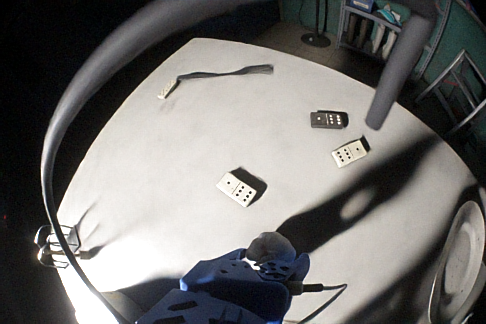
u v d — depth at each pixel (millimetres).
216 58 341
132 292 181
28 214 928
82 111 1471
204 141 257
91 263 211
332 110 234
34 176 1259
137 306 165
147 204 235
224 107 275
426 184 155
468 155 587
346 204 182
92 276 199
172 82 326
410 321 75
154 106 319
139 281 188
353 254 156
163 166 255
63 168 1503
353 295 134
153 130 291
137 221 227
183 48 400
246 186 209
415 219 145
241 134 248
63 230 256
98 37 1349
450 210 121
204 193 225
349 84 247
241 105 270
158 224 219
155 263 197
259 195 209
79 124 1505
